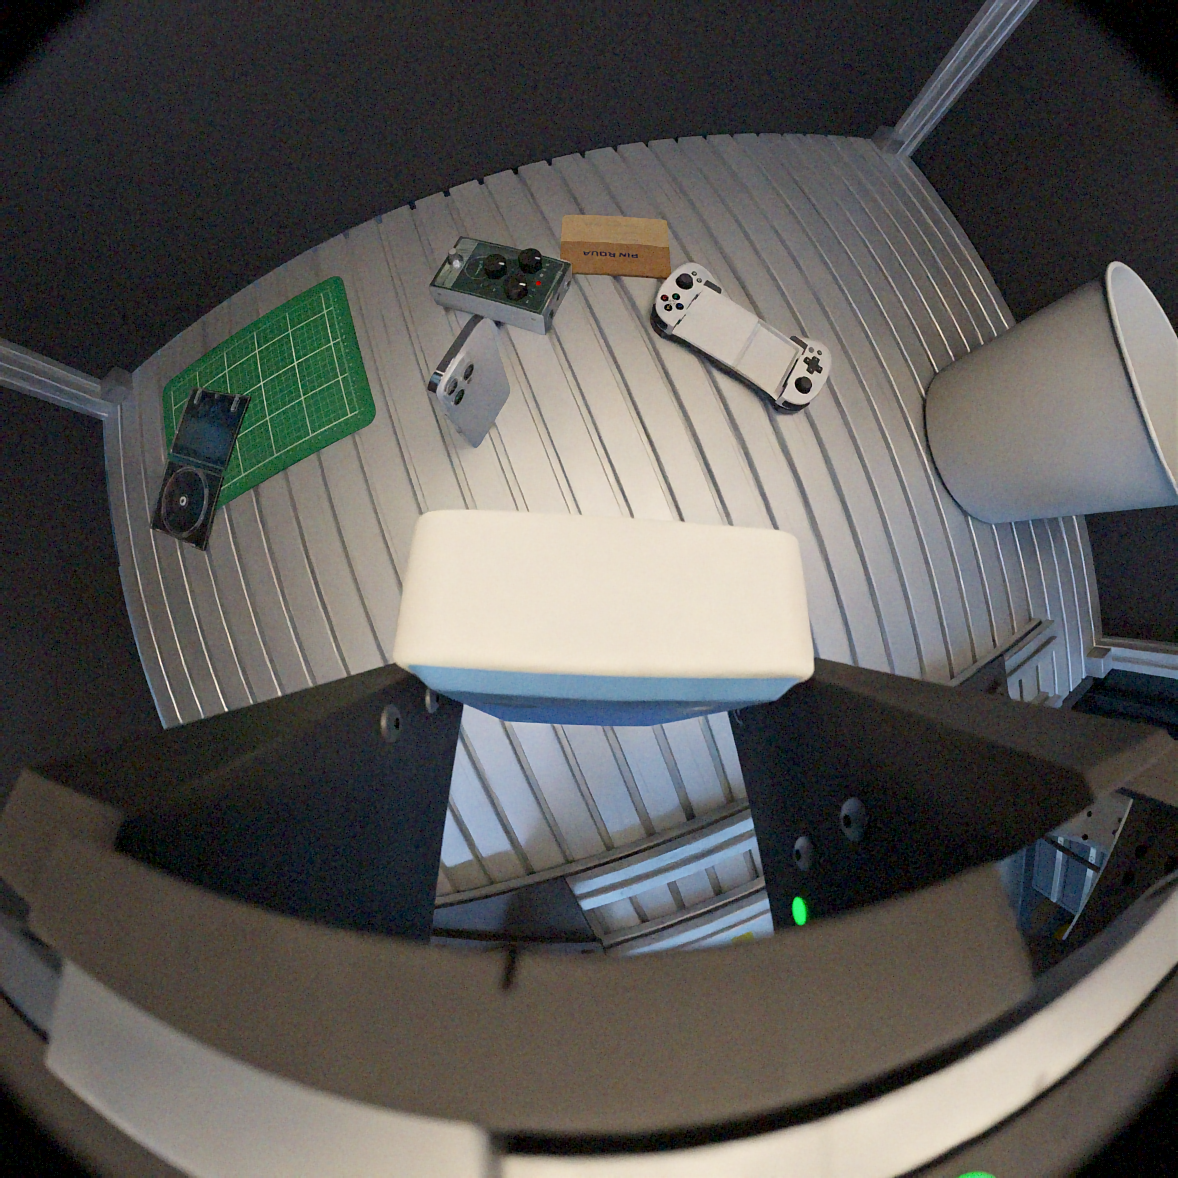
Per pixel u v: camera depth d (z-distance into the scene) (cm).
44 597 28.7
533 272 38.3
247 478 41.8
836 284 44.1
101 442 40.8
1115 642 41.5
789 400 39.9
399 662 6.2
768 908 40.2
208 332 41.6
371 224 42.0
